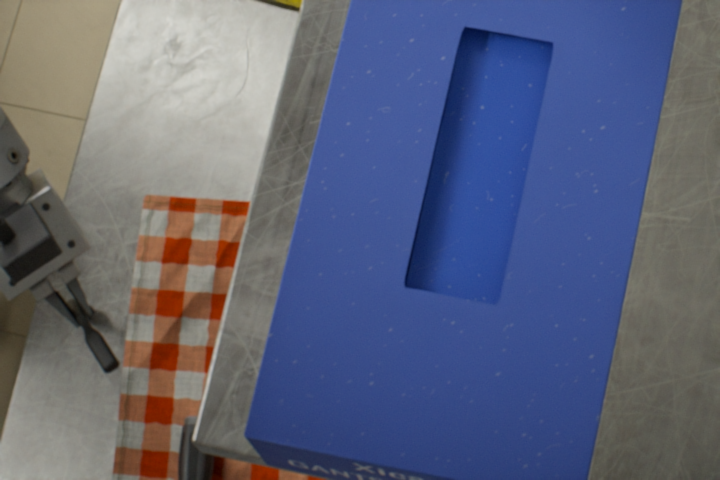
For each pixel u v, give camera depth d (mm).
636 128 793
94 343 1543
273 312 769
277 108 866
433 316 768
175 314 1712
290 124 864
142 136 1769
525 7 811
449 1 812
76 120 2727
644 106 796
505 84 807
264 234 847
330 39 877
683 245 843
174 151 1764
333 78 801
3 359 2612
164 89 1784
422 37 807
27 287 1536
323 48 875
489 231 786
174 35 1802
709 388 821
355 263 775
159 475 1664
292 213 850
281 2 1803
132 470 1665
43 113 2731
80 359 1700
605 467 811
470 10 811
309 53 875
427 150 791
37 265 1463
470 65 810
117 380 1693
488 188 792
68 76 2749
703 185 852
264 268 842
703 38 875
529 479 745
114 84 1786
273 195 853
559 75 801
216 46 1798
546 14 810
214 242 1734
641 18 808
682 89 867
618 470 810
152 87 1785
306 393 758
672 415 818
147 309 1714
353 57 804
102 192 1752
